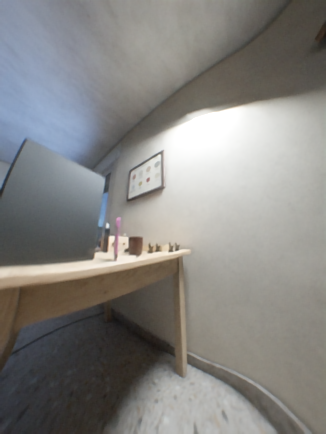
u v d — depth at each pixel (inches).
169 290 29.74
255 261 20.39
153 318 30.55
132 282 15.38
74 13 25.31
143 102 53.27
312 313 13.39
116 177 64.95
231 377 16.32
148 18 26.25
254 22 27.07
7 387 17.24
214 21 26.92
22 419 14.65
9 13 26.25
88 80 40.63
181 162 37.24
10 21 26.94
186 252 26.04
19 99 41.11
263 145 23.56
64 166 12.05
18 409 15.32
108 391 15.75
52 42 28.84
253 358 15.83
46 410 14.72
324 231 15.03
